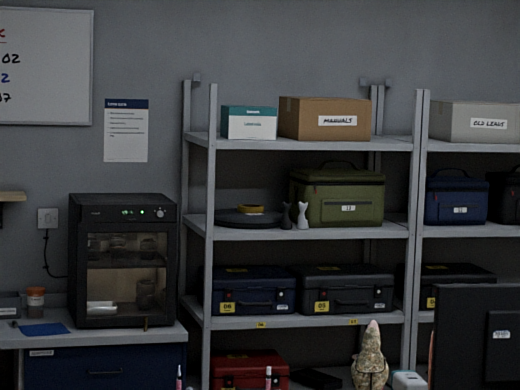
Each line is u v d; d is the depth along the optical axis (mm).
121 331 4194
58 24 4415
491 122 4533
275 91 4719
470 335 2739
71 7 4433
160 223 4217
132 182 4596
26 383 4081
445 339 2726
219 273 4415
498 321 2734
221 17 4611
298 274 4440
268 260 4811
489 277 4598
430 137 4723
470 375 2753
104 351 4148
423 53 4889
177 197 4659
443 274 4563
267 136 4289
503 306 2747
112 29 4490
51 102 4448
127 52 4520
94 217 4142
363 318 4393
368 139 4396
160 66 4566
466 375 2750
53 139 4481
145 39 4534
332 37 4760
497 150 4463
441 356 2729
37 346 4054
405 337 4452
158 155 4612
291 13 4694
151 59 4551
